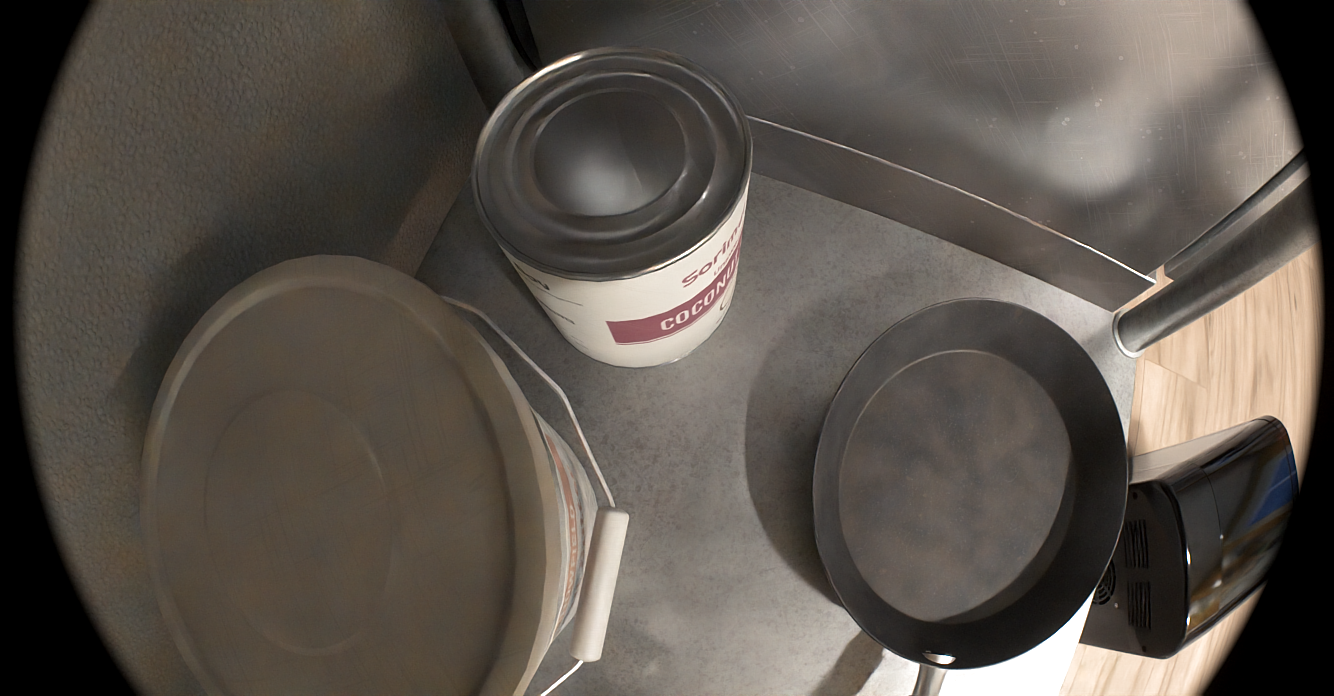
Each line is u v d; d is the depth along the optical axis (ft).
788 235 1.601
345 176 1.424
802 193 1.643
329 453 0.691
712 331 1.494
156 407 0.713
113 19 0.555
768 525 1.348
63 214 0.592
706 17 1.443
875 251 1.572
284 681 0.577
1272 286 2.285
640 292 1.027
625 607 1.297
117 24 0.569
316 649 0.596
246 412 0.714
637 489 1.395
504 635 0.600
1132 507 1.304
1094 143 1.203
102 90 0.598
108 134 0.650
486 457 0.687
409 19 1.410
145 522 0.643
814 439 1.413
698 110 1.068
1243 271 0.863
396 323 0.753
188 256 0.962
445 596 0.629
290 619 0.609
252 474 0.682
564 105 1.088
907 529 1.303
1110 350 1.427
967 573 1.248
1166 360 2.217
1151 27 0.809
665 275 0.995
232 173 1.024
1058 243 1.641
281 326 0.763
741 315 1.531
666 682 1.225
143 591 0.888
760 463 1.401
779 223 1.614
